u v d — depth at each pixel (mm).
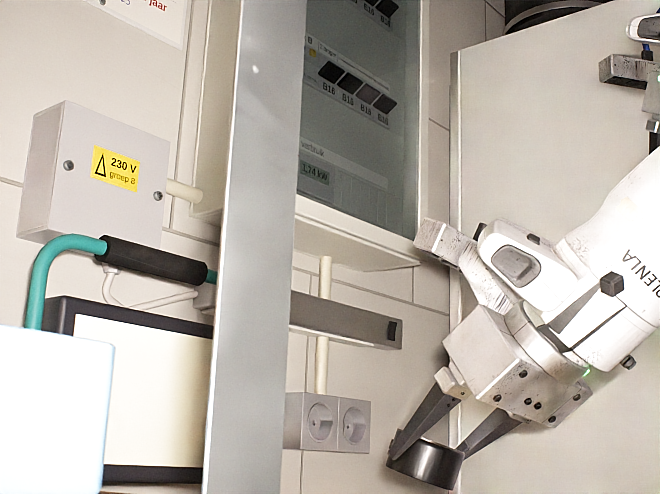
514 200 1171
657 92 800
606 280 511
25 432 236
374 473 1043
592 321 530
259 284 287
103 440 257
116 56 814
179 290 836
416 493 1107
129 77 824
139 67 835
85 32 789
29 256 711
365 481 1026
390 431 1081
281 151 306
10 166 708
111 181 724
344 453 1002
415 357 1150
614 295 511
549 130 1160
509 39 1239
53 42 759
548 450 1053
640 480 971
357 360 1047
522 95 1202
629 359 568
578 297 532
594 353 537
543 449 1058
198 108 890
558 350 553
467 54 1284
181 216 852
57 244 597
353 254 984
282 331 293
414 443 603
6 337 236
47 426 242
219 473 261
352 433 979
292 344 957
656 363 991
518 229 583
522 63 1215
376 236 936
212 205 836
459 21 1393
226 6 899
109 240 630
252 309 283
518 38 1229
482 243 551
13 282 695
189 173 869
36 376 242
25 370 239
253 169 293
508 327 571
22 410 237
